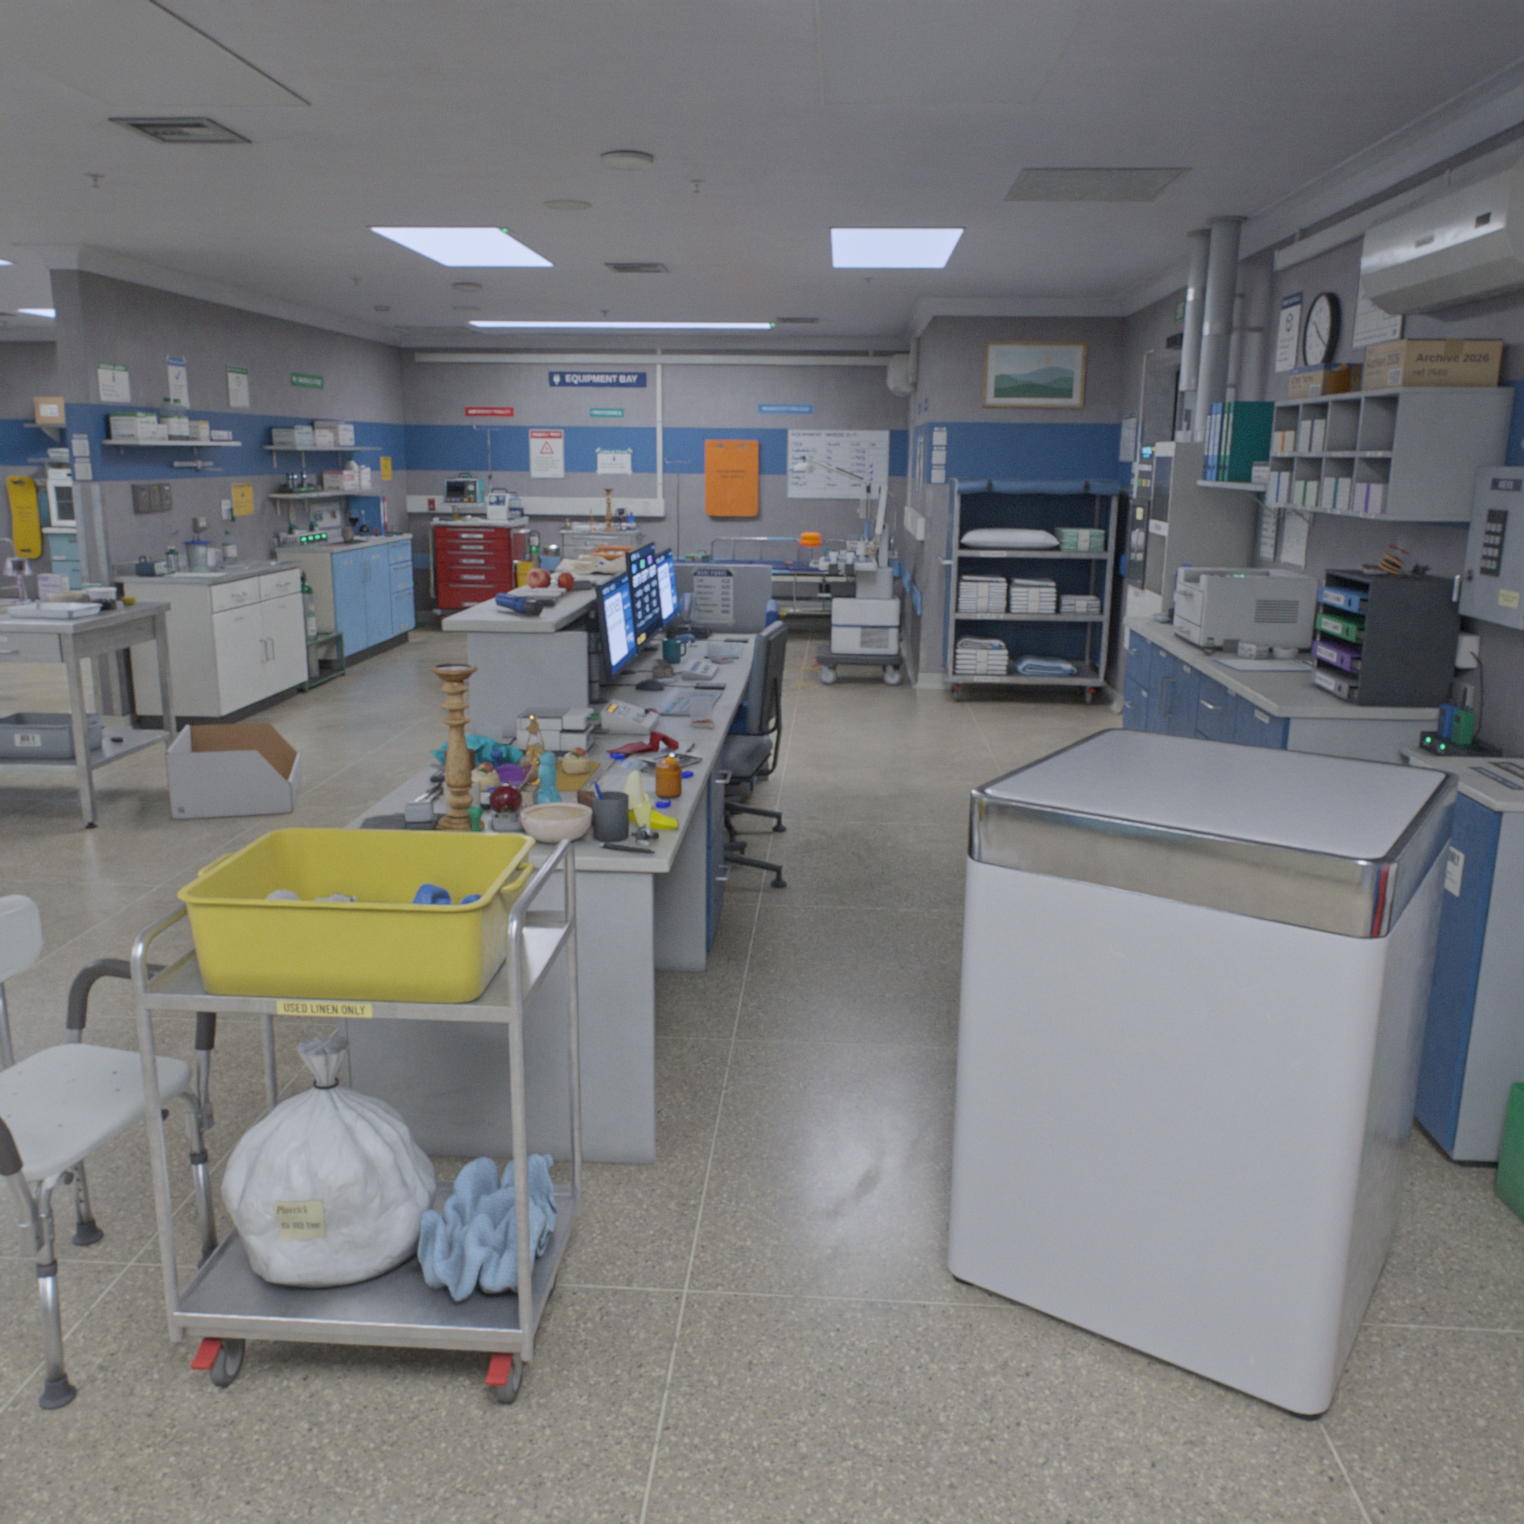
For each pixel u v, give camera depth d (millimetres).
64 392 6958
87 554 7150
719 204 5420
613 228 6034
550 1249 2378
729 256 6855
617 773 3535
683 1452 2126
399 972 2036
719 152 4480
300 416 9652
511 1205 2350
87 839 5392
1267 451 5180
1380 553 4390
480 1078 2959
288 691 8424
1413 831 2136
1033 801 2295
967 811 5972
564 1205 2517
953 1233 2537
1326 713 3750
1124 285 7828
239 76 3601
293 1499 2022
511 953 1980
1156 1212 2274
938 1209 2819
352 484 10185
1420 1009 2514
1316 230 5068
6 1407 2208
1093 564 8784
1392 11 2993
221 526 8466
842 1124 3172
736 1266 2614
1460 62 3370
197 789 5683
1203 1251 2236
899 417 11641
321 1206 2192
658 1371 2313
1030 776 2468
